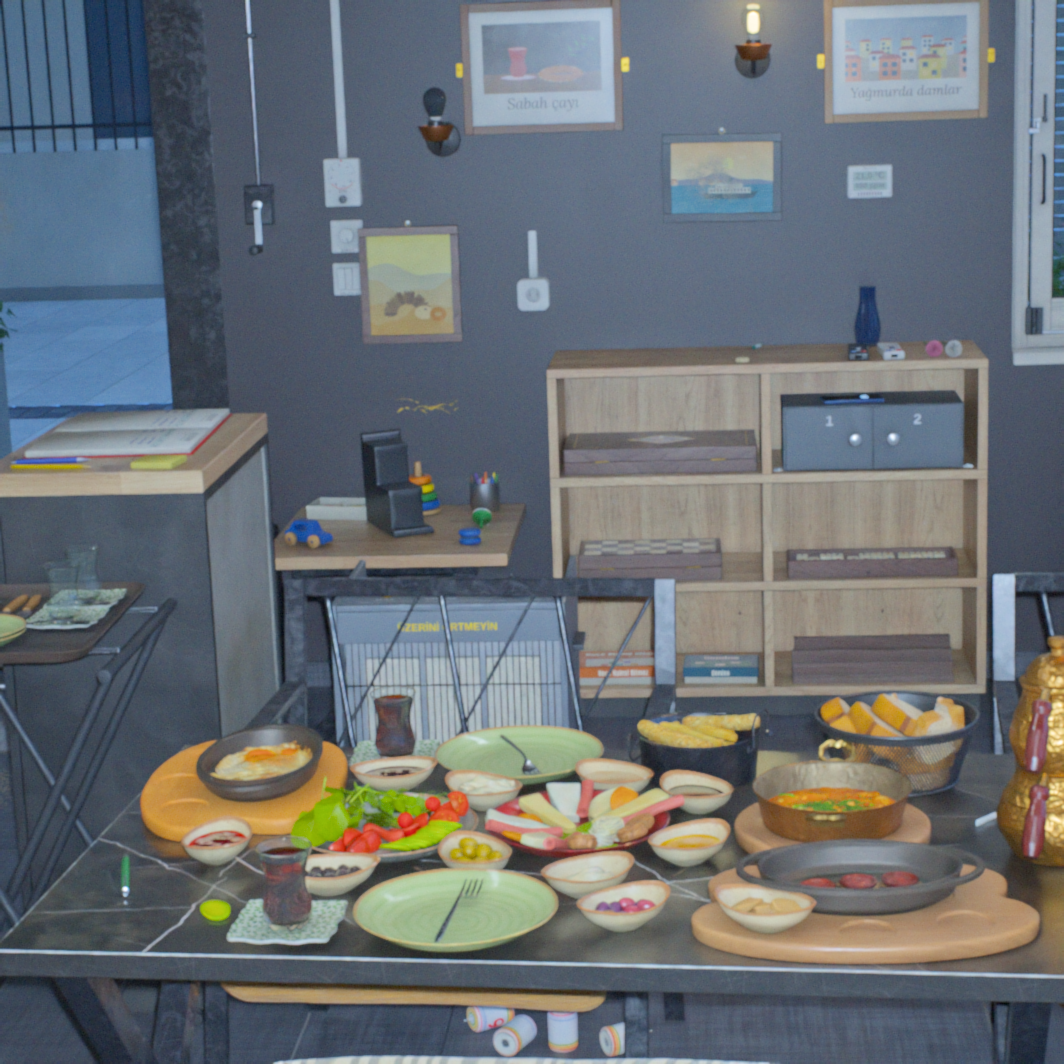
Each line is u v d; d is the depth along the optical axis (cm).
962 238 589.2
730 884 256.5
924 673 585.0
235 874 279.8
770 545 575.0
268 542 461.0
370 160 596.0
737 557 604.2
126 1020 282.3
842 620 612.7
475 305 602.2
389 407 609.8
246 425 442.9
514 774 311.1
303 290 604.7
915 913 254.8
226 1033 354.2
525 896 265.4
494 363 605.2
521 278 599.8
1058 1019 405.5
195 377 627.9
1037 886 266.8
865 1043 398.7
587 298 599.6
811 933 250.3
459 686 399.0
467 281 601.0
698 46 583.6
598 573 582.4
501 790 296.9
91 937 261.9
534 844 278.3
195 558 402.3
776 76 583.8
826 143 586.5
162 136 614.2
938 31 577.4
